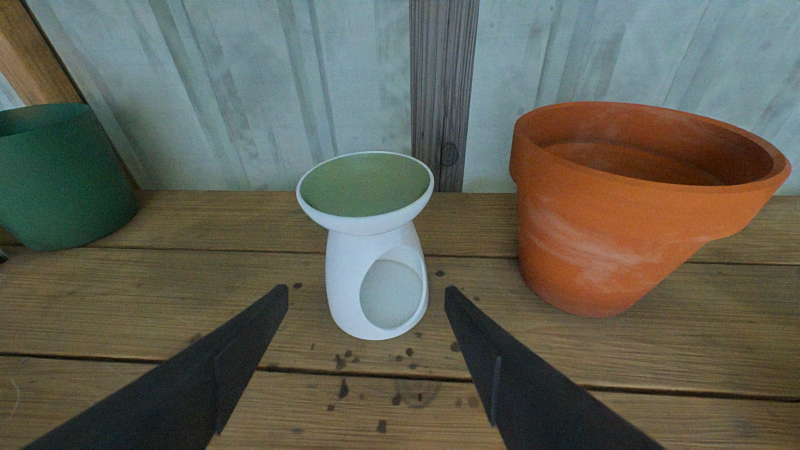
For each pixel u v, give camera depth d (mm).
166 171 501
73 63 418
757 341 233
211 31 377
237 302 280
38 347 250
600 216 177
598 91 383
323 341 245
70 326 266
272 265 317
